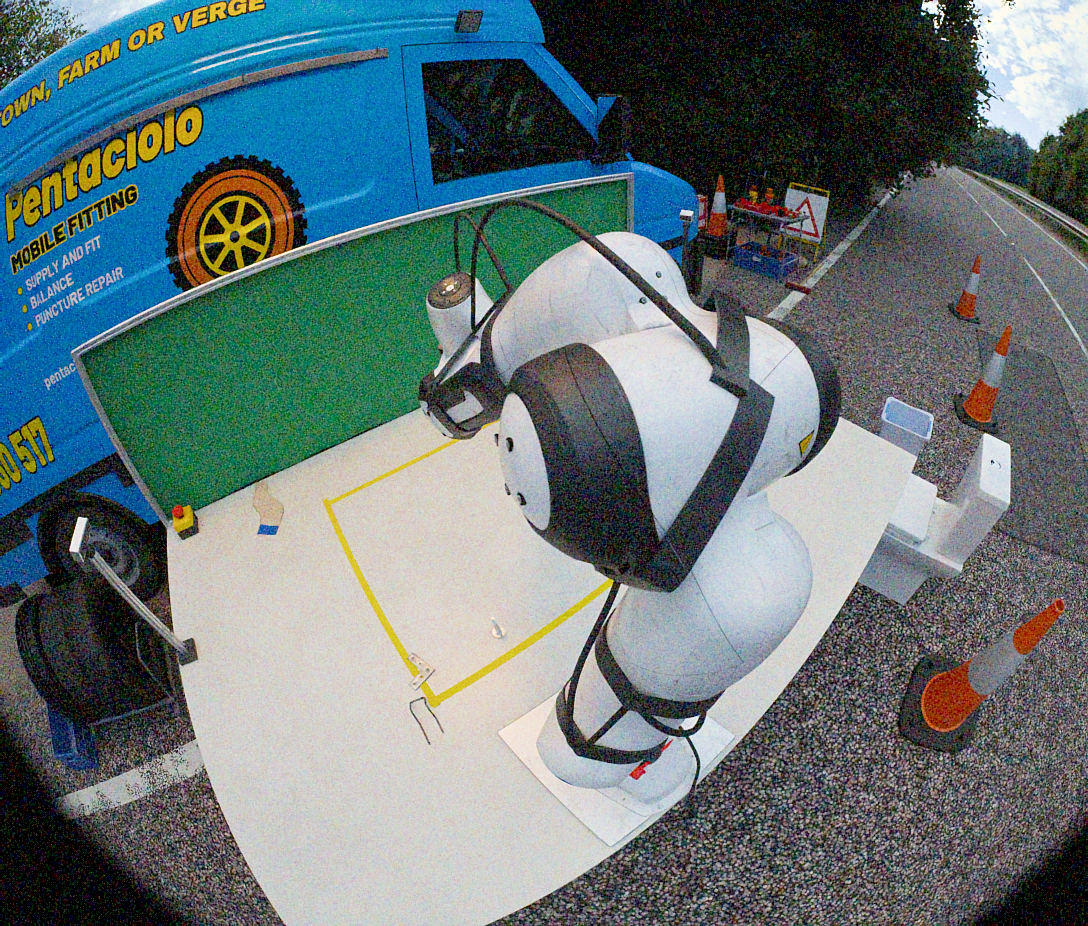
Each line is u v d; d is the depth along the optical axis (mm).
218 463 974
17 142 420
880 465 1085
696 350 220
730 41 5899
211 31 922
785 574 200
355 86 1428
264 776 398
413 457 1201
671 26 7307
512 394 218
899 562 1443
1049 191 34106
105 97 708
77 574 958
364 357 1215
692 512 196
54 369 828
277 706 542
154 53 789
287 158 1362
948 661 1122
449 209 1203
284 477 1101
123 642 943
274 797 367
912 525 1347
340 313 1121
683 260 1526
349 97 1431
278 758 444
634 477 185
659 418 195
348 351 1176
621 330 276
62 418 884
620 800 459
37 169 556
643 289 237
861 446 1162
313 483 1092
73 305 860
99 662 595
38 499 769
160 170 1012
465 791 476
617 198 1634
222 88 1056
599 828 420
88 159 753
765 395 215
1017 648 695
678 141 7015
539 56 1883
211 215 1226
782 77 5813
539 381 200
